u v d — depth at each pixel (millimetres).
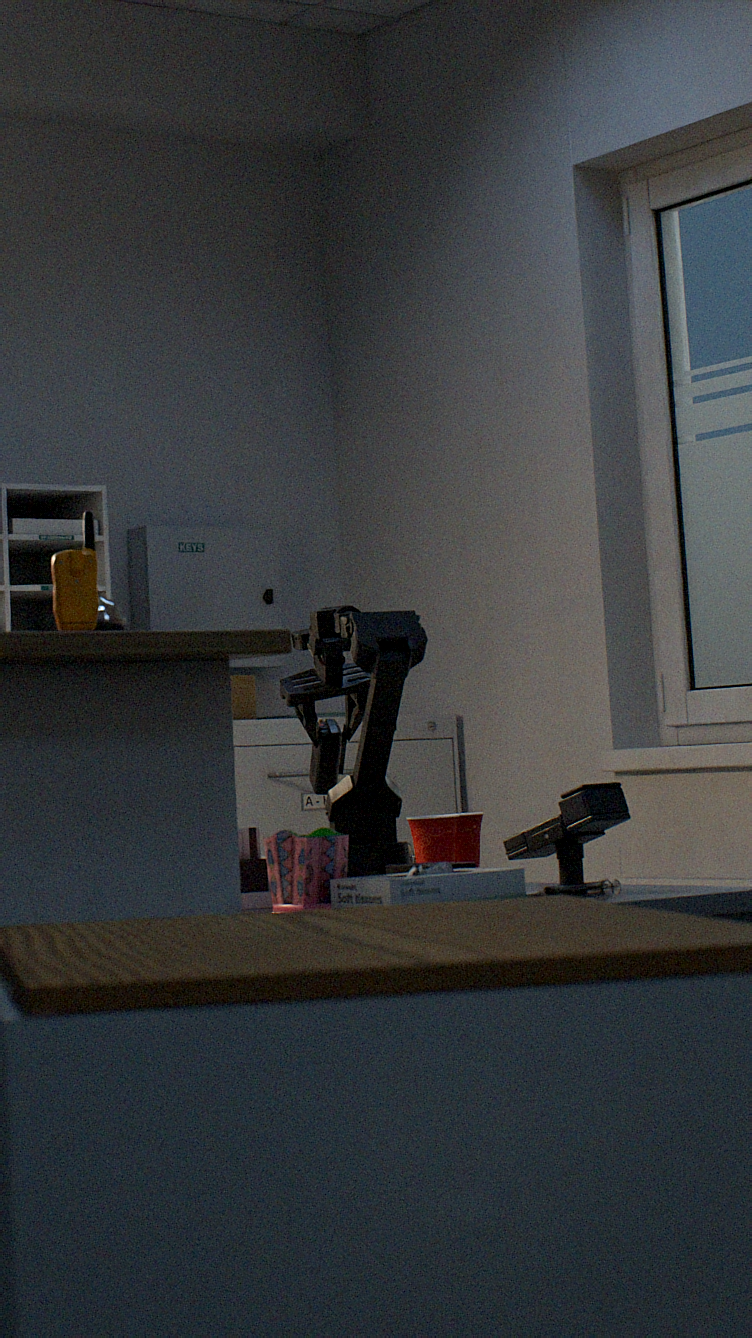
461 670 5504
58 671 2880
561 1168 1766
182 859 2930
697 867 4832
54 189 5658
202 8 5657
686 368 5332
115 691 2916
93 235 5695
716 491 5018
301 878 3081
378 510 5800
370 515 5827
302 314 5974
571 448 5211
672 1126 1780
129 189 5766
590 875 5103
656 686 5143
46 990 1742
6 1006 1826
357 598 5859
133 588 5584
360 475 5868
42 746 2854
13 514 5461
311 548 5884
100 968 1883
